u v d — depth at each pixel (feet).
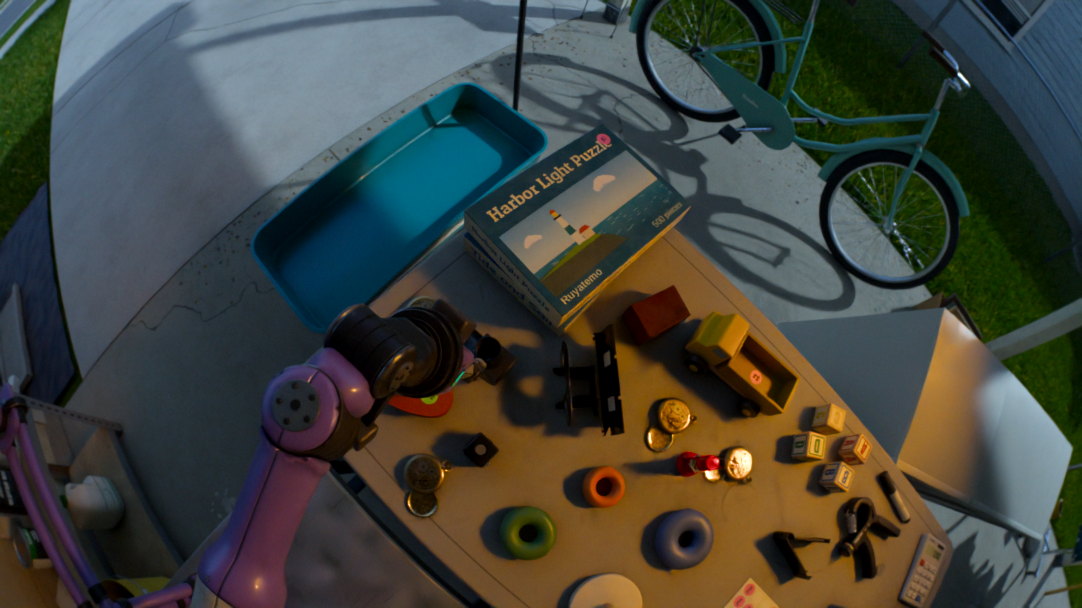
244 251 4.232
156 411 3.355
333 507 1.618
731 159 5.973
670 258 2.231
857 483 1.939
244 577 0.508
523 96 5.714
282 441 0.594
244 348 3.862
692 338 1.967
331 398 0.645
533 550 1.547
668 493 1.789
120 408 3.217
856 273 5.467
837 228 5.933
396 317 1.012
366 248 3.661
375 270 3.603
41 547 1.086
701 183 5.666
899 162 4.105
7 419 0.506
